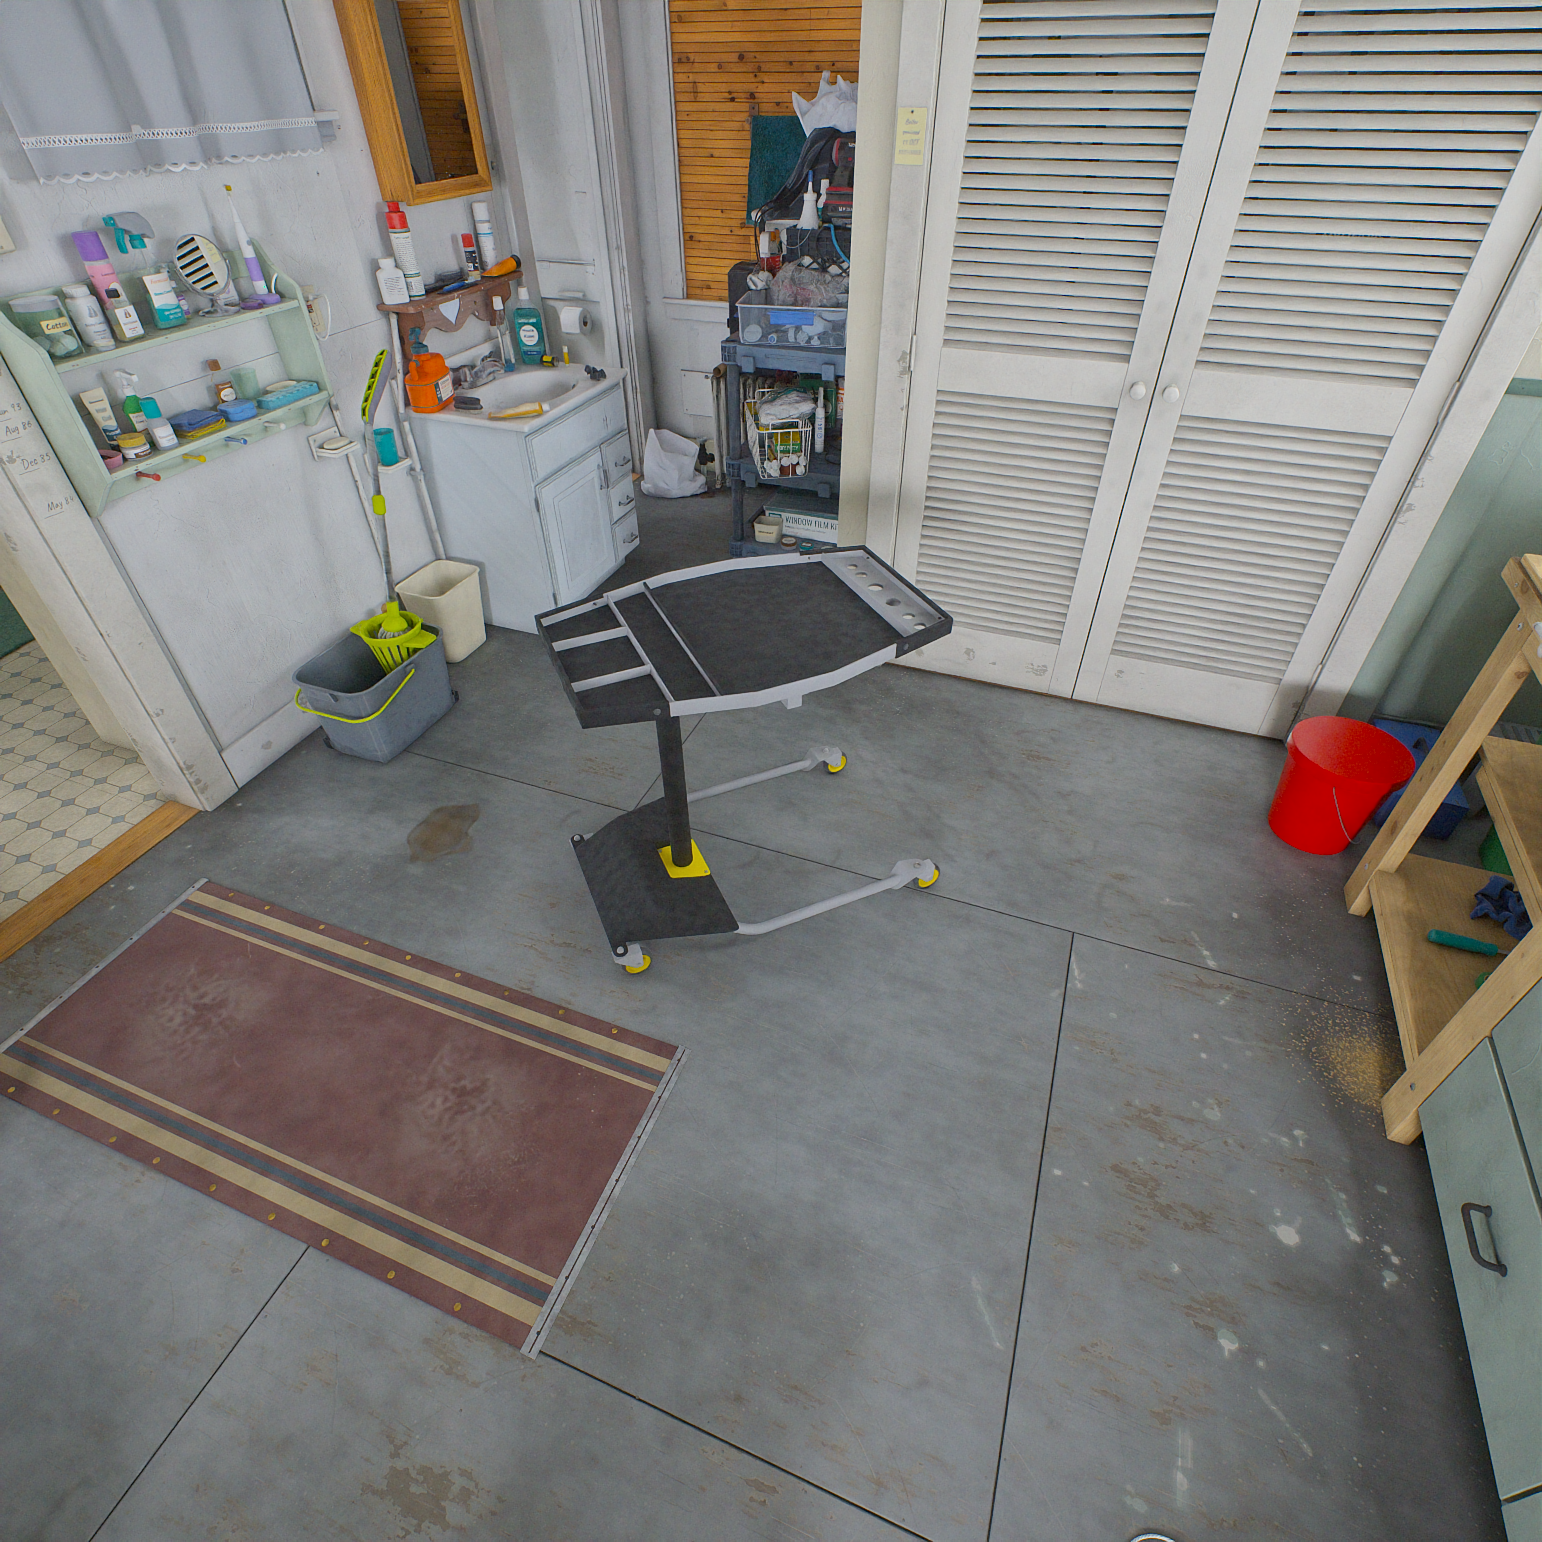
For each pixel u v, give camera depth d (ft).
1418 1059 5.344
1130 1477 4.199
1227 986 6.401
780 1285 4.866
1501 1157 4.346
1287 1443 4.297
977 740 8.721
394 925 6.910
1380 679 7.916
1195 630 8.309
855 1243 5.036
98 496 6.264
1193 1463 4.239
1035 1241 5.037
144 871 7.391
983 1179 5.317
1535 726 7.891
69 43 5.415
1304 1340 4.640
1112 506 7.853
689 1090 5.789
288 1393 4.489
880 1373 4.538
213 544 7.463
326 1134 5.555
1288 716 8.456
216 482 7.361
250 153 6.730
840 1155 5.439
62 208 5.884
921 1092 5.766
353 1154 5.452
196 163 6.331
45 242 5.837
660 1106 5.698
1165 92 8.897
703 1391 4.483
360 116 7.859
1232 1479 4.190
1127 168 6.389
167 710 7.344
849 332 7.758
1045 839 7.615
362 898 7.135
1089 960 6.594
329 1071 5.901
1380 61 5.596
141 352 6.565
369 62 7.551
